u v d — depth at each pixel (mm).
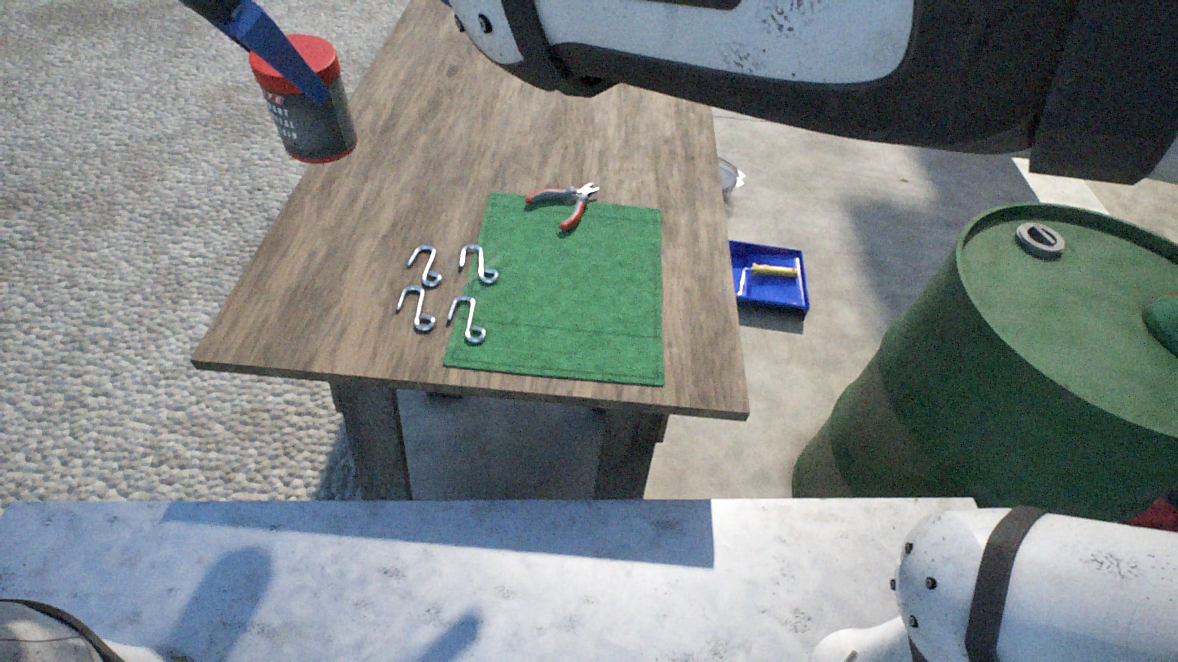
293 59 477
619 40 189
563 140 1002
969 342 861
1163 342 845
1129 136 108
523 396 686
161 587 636
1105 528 322
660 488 1422
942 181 2339
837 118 146
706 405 687
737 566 700
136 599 627
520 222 858
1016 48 110
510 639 632
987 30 111
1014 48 110
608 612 657
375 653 613
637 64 190
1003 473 894
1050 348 825
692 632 650
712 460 1480
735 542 718
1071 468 825
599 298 776
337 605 639
